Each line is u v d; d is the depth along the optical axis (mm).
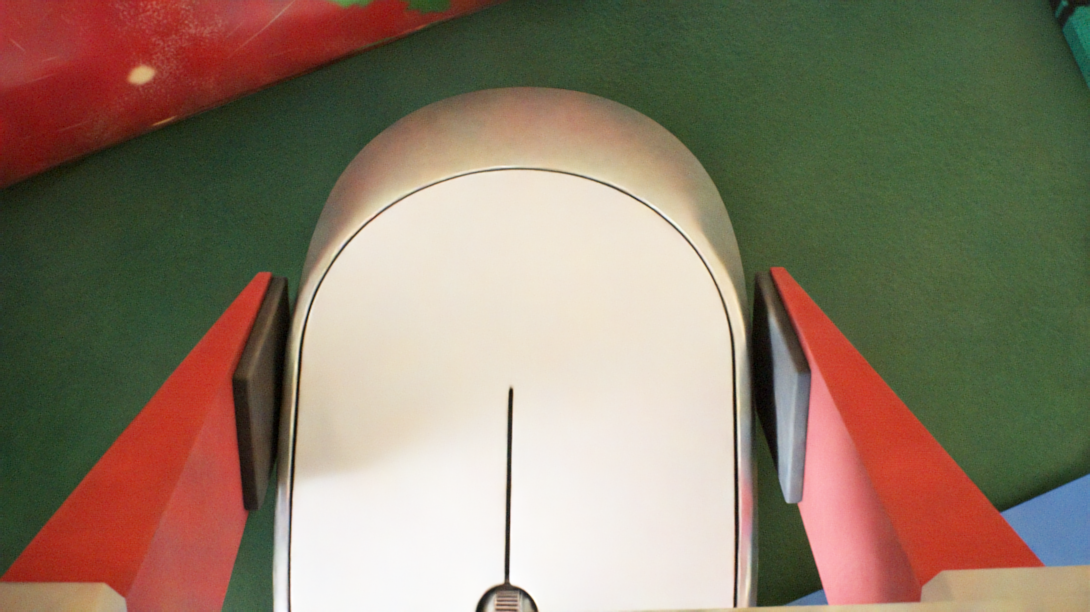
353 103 235
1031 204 229
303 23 208
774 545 210
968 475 214
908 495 142
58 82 199
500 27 240
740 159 232
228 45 205
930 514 139
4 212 228
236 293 223
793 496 181
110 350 220
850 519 155
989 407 217
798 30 240
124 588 126
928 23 241
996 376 219
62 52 197
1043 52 239
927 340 221
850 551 155
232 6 201
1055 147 233
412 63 237
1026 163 232
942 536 135
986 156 232
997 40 240
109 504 140
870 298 223
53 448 214
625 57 238
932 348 221
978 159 232
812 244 227
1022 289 224
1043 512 209
